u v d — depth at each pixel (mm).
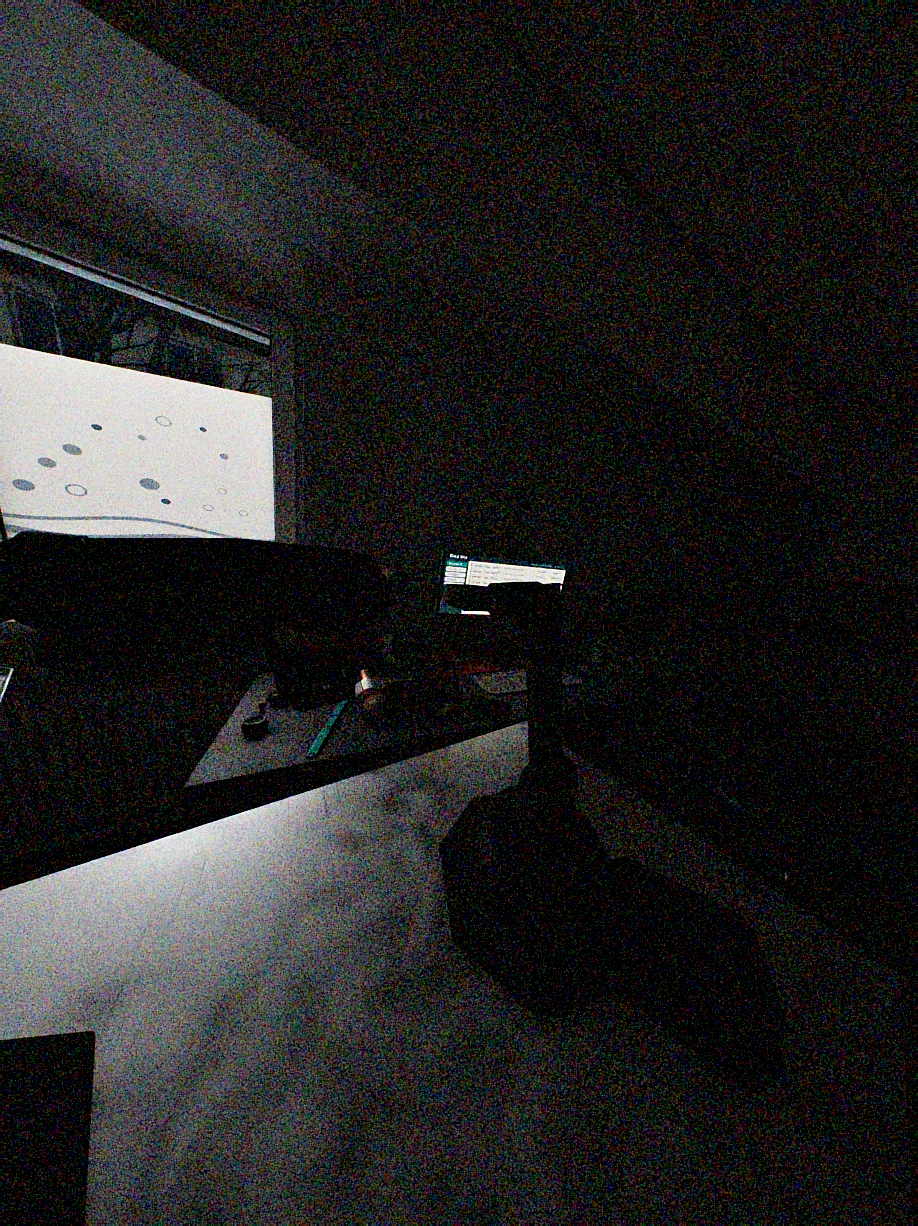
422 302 866
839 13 582
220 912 254
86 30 451
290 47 522
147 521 948
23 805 727
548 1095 178
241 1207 141
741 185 838
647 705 1097
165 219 703
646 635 1492
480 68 641
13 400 771
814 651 1886
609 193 838
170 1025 192
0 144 593
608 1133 167
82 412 827
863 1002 232
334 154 583
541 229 788
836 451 1991
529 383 1154
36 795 738
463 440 1106
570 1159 159
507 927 256
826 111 699
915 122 704
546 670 264
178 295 826
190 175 616
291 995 210
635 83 683
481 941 245
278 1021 198
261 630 135
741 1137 170
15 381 764
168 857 296
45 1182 139
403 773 444
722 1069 192
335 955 233
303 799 381
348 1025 198
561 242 820
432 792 411
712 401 1290
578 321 909
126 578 90
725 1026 199
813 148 758
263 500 1066
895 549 1755
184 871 284
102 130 560
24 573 77
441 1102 173
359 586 142
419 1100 173
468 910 266
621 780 1186
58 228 726
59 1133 151
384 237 702
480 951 238
